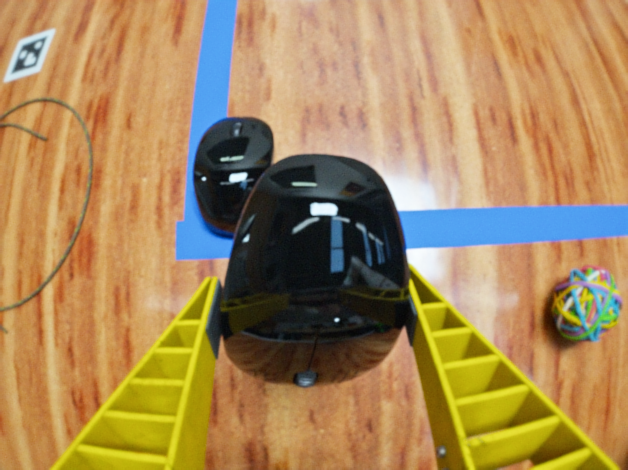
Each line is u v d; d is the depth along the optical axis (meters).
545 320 0.292
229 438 0.284
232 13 0.355
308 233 0.108
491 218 0.309
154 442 0.097
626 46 0.347
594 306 0.233
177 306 0.304
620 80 0.336
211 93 0.337
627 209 0.306
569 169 0.316
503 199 0.312
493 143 0.322
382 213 0.114
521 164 0.317
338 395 0.288
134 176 0.325
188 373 0.103
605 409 0.271
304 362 0.131
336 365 0.134
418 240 0.308
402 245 0.118
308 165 0.115
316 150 0.324
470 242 0.306
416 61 0.338
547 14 0.353
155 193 0.321
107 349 0.298
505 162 0.318
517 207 0.310
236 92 0.336
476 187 0.315
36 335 0.301
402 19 0.349
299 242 0.108
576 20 0.352
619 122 0.325
